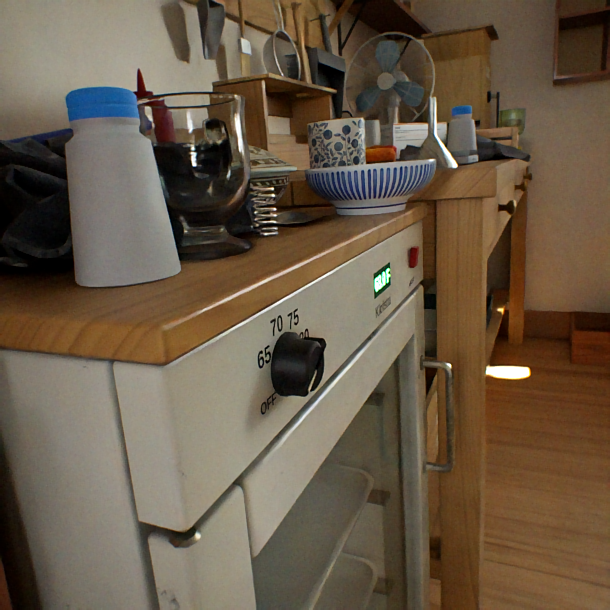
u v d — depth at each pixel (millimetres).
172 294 271
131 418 243
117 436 253
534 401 1973
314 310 379
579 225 2437
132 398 240
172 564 257
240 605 297
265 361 313
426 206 697
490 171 685
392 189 571
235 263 349
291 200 812
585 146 2348
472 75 1947
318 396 401
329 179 578
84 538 282
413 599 795
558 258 2509
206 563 265
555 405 1931
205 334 246
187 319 234
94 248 295
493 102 2455
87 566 287
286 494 347
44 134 548
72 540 287
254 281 292
